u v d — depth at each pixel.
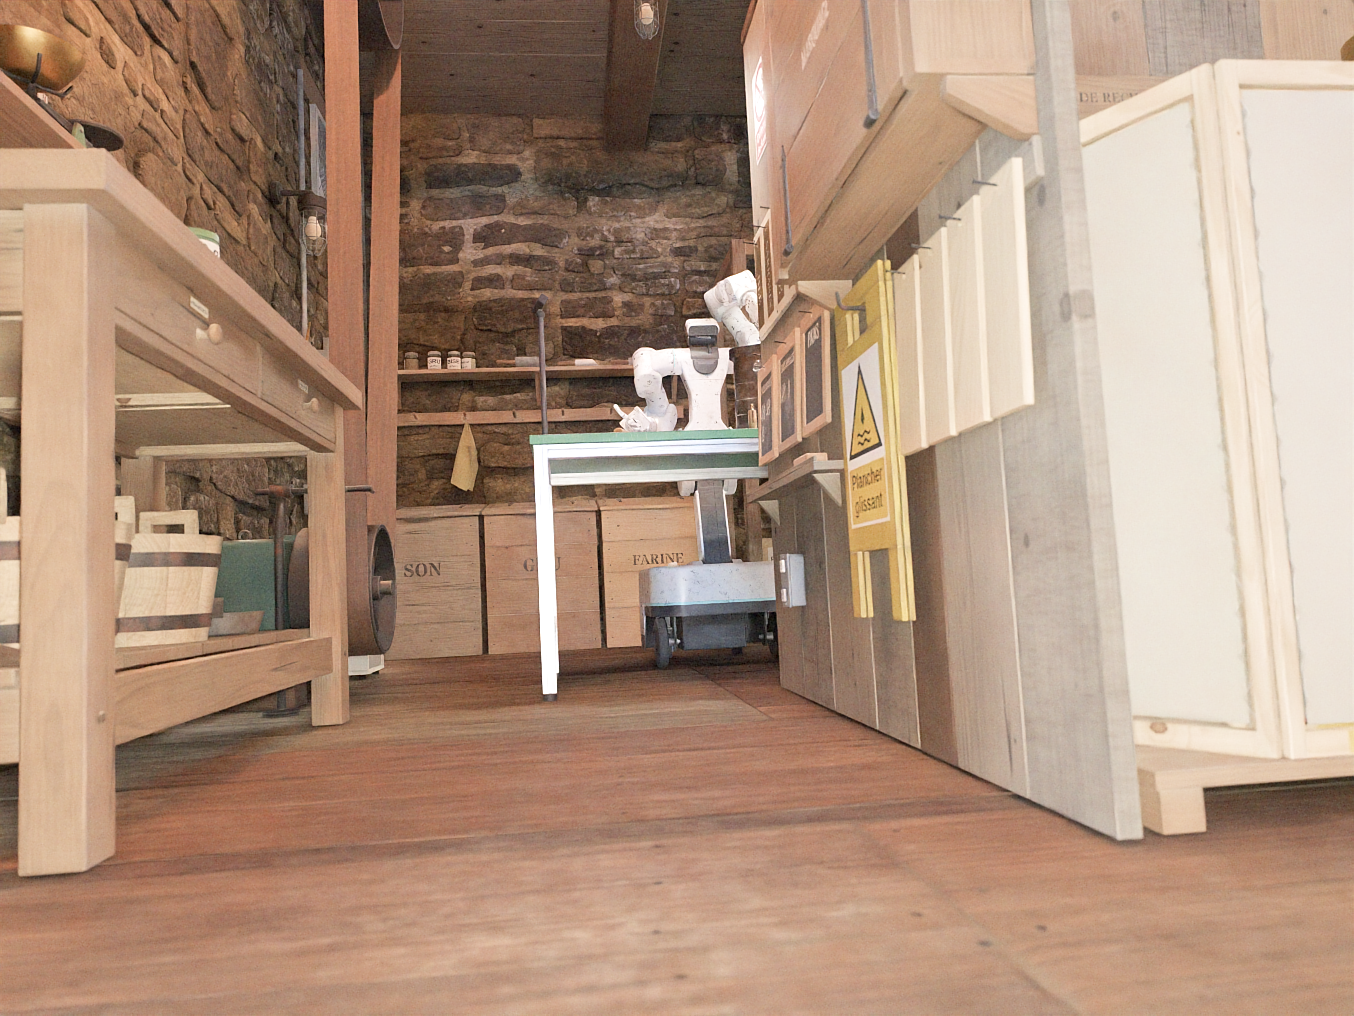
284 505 2.640
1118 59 1.611
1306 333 1.098
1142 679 1.179
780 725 1.947
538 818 1.244
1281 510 1.068
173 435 2.167
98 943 0.858
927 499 1.486
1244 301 1.088
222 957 0.810
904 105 1.164
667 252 5.637
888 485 1.531
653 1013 0.659
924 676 1.530
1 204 1.149
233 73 3.371
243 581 2.731
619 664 3.766
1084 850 0.990
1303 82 1.120
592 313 5.546
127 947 0.845
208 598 1.791
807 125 1.545
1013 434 1.191
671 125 5.701
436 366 5.279
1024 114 1.094
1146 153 1.181
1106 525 1.025
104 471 1.171
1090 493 1.026
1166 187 1.160
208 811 1.407
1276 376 1.089
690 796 1.328
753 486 4.662
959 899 0.863
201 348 1.511
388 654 4.726
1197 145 1.156
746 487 4.658
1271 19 1.648
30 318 1.134
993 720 1.282
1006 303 1.133
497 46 4.931
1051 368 1.092
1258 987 0.652
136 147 2.594
